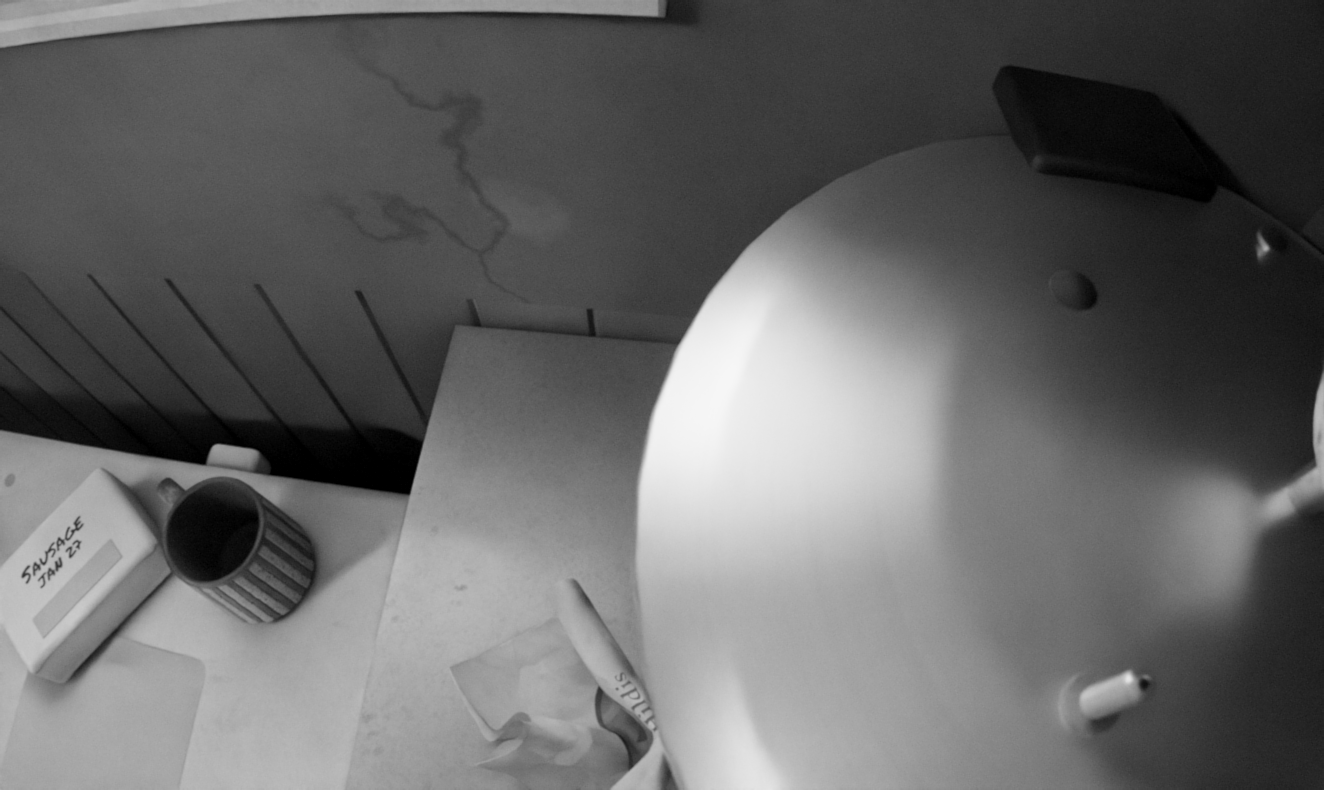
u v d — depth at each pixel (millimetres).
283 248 564
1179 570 192
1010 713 182
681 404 250
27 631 503
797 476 223
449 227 525
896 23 351
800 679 199
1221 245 254
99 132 466
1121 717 177
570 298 580
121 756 505
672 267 535
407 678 493
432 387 725
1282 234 260
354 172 486
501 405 586
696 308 572
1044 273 243
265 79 422
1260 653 180
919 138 410
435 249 547
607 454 566
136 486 613
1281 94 332
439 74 412
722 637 209
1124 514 201
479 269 562
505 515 545
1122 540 198
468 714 482
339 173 488
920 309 243
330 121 449
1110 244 250
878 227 269
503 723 458
